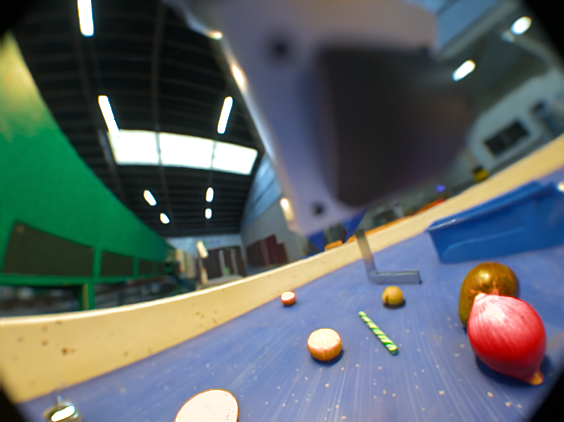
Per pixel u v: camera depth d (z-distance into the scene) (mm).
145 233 1103
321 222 53
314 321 235
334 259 722
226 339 210
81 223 250
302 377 93
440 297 102
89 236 302
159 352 125
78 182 218
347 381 68
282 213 9517
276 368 118
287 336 201
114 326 89
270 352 158
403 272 227
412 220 647
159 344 142
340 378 75
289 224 79
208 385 79
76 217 217
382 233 748
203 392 64
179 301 256
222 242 17132
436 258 215
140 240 965
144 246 1044
